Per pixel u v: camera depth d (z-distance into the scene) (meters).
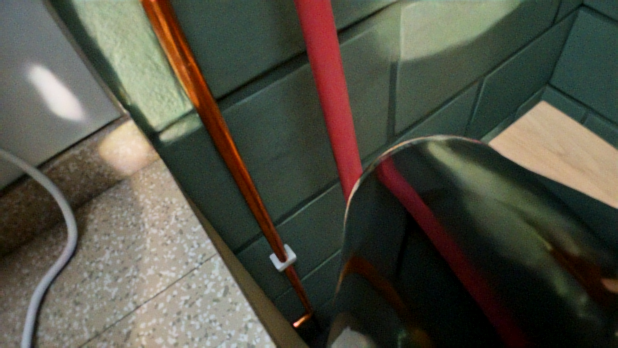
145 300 0.210
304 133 0.400
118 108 0.240
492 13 0.490
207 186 0.357
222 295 0.207
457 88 0.568
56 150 0.226
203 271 0.217
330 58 0.245
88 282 0.221
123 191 0.262
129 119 0.242
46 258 0.235
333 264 0.720
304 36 0.238
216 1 0.245
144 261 0.225
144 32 0.229
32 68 0.187
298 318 0.759
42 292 0.215
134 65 0.238
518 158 0.564
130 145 0.253
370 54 0.385
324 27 0.229
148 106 0.264
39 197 0.231
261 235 0.481
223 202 0.388
